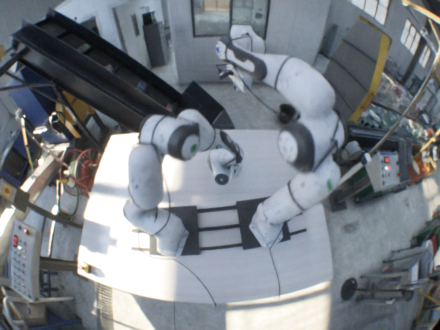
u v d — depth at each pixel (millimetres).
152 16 2776
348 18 3415
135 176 384
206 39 2403
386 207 1539
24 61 510
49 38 542
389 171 869
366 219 1511
